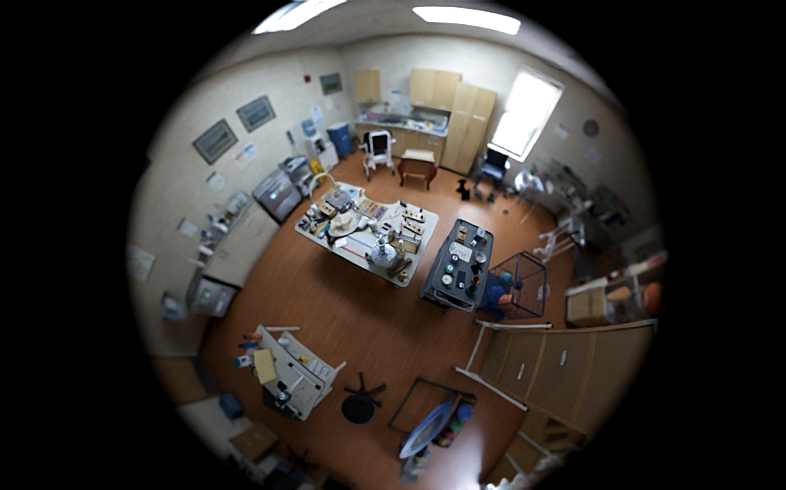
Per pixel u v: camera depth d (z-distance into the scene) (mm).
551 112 1070
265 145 1654
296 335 1662
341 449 939
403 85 1940
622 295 633
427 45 1050
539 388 514
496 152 2186
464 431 1065
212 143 826
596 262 2044
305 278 2023
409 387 1422
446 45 959
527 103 1261
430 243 2258
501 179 2307
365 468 789
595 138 778
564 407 267
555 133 1305
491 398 1257
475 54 934
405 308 1861
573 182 1699
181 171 584
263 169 1875
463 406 1147
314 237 1451
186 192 770
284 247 2254
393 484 628
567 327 1531
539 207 2725
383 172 3026
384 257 1147
